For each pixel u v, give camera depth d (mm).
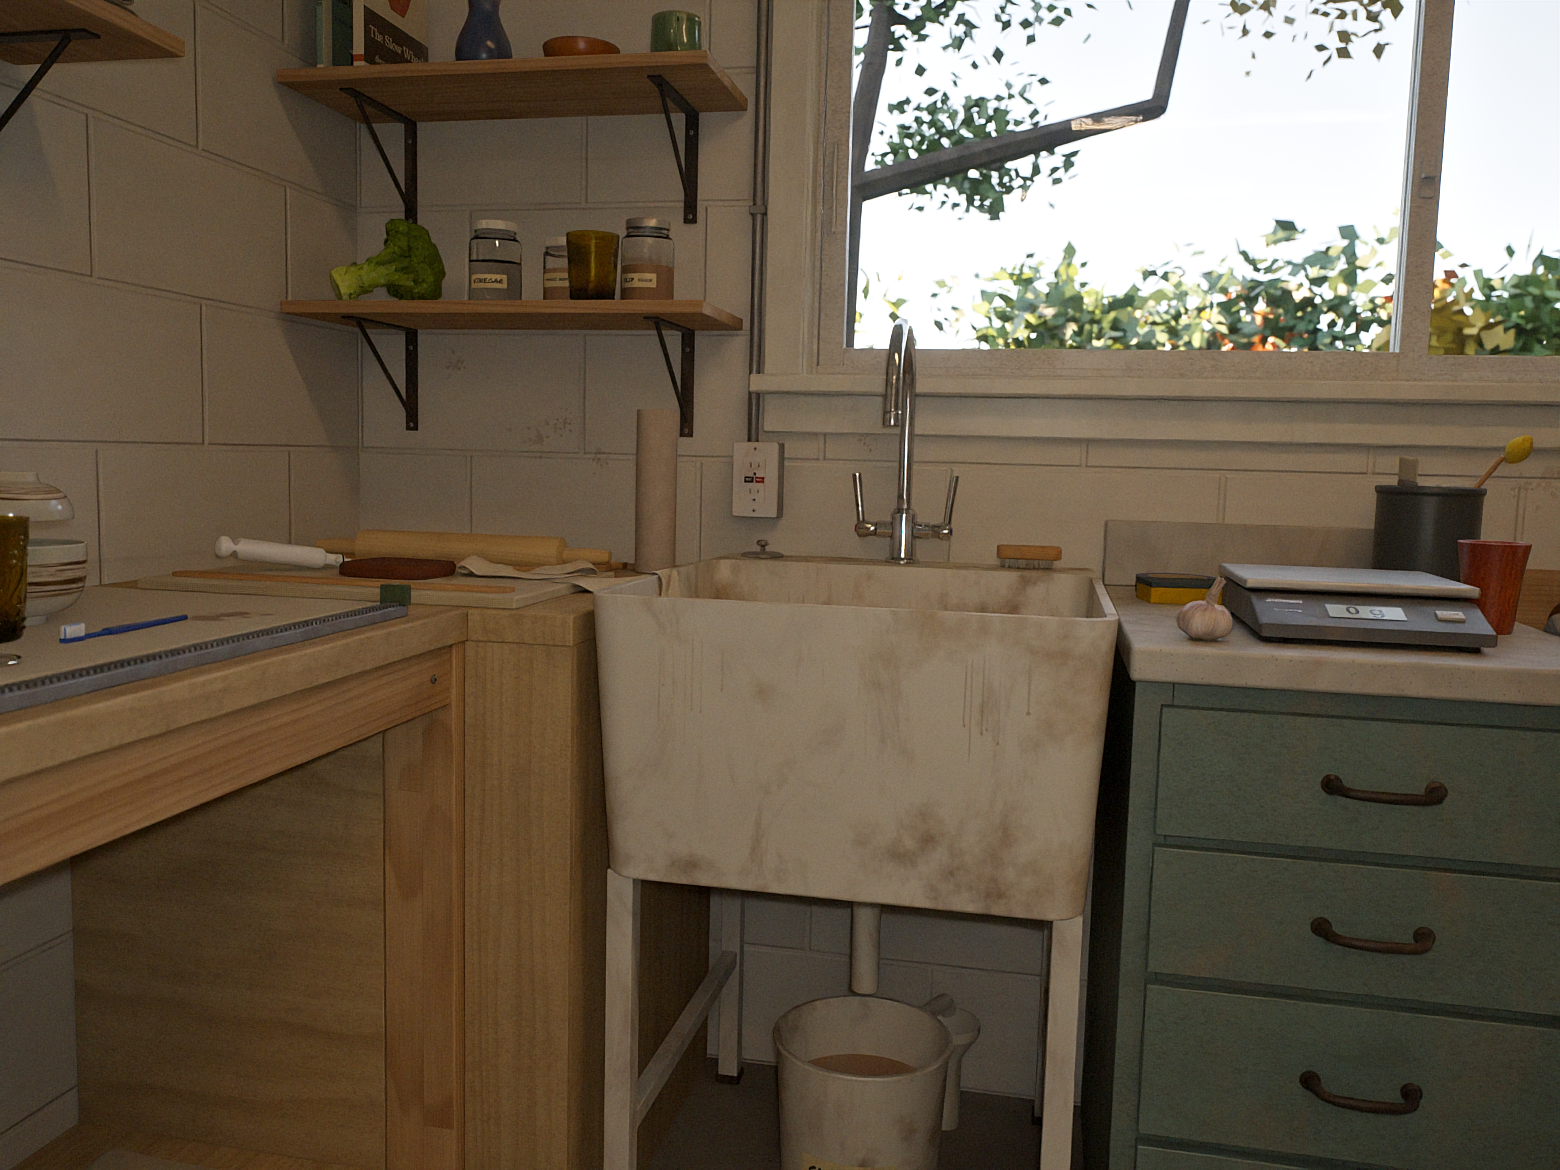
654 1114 1802
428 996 1448
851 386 1910
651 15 1967
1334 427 1797
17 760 797
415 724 1419
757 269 1947
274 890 1479
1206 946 1281
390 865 1443
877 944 1670
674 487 1887
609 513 2060
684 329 1945
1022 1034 1994
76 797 861
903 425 1873
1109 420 1863
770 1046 2088
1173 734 1268
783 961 2069
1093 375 1918
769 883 1384
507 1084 1463
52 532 1489
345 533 2117
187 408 1713
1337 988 1257
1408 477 1627
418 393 2113
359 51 1853
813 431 1960
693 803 1389
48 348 1470
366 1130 1483
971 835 1326
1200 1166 1303
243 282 1819
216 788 1009
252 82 1818
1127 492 1881
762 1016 2086
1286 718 1243
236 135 1788
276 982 1491
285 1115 1506
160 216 1644
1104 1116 1443
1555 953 1210
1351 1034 1258
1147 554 1863
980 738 1308
